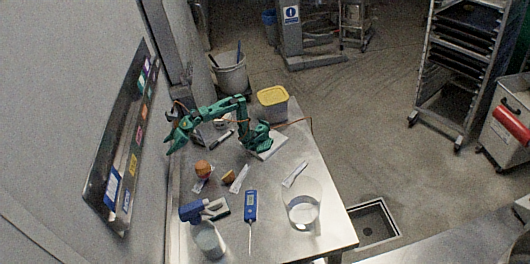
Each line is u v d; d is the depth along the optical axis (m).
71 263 0.397
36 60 0.412
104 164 0.590
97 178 0.547
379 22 4.120
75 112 0.518
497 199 1.769
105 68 0.689
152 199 0.831
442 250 0.779
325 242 0.845
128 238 0.620
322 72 3.224
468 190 1.870
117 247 0.560
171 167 1.060
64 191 0.433
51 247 0.362
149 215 0.778
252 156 1.147
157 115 1.067
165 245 0.823
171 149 0.931
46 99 0.429
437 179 1.986
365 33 3.582
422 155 2.172
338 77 3.112
